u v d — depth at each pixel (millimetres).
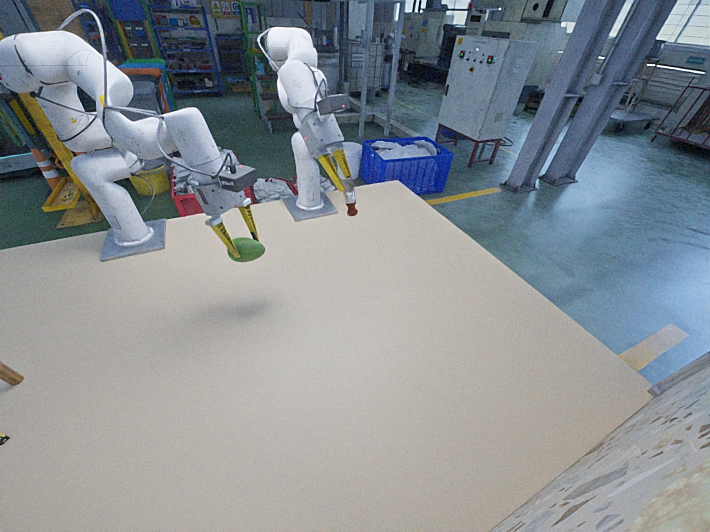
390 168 2843
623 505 248
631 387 707
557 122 3010
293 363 715
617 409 663
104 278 900
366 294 905
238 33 8337
